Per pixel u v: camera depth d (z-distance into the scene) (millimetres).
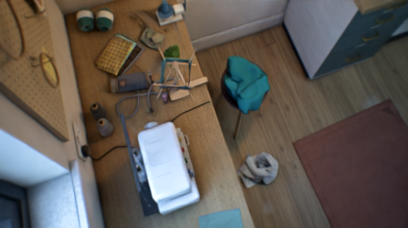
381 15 1926
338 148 2363
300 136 2396
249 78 1997
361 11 1731
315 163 2320
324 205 2220
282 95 2509
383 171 2312
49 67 1192
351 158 2339
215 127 1602
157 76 1692
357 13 1789
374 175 2300
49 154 1014
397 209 2222
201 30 2422
